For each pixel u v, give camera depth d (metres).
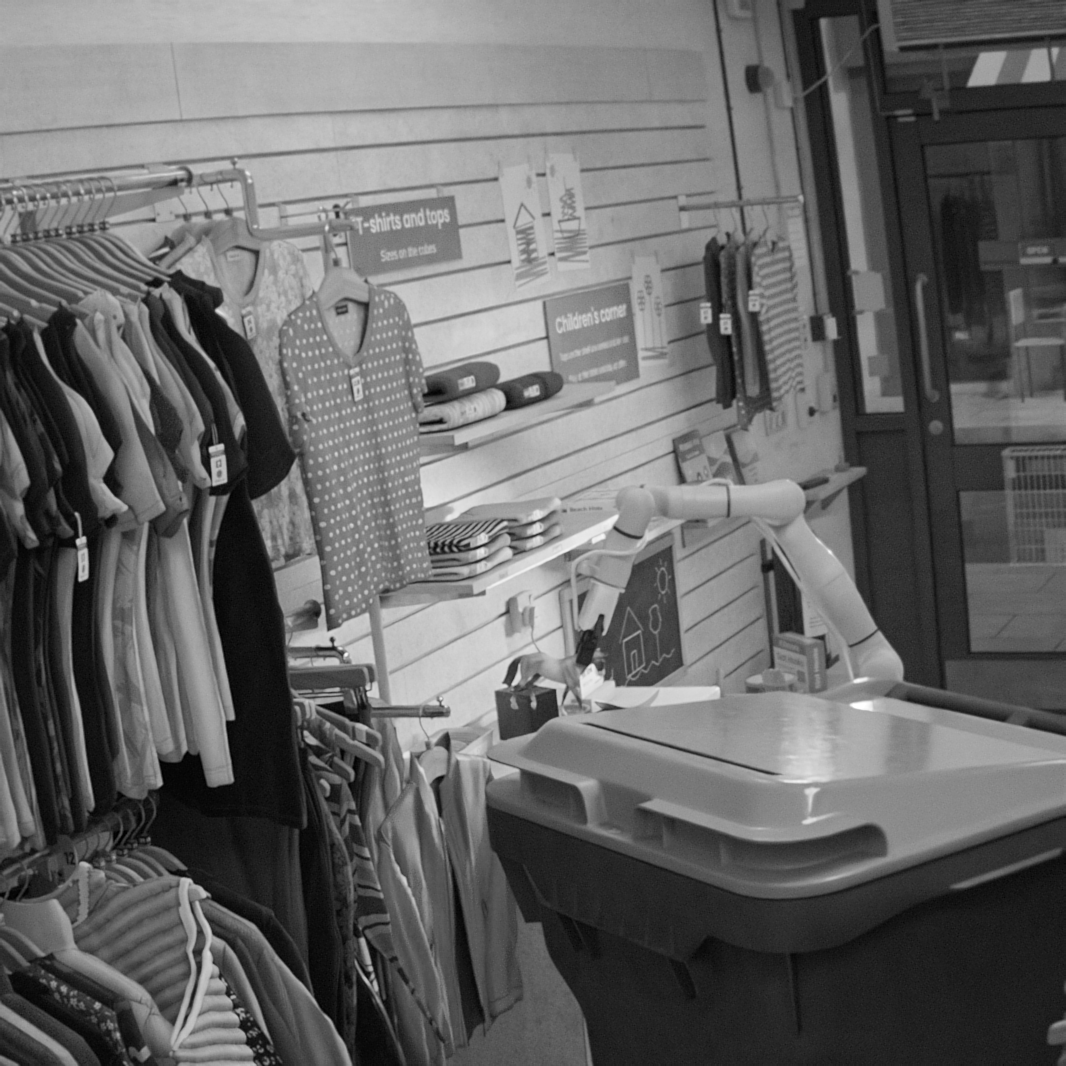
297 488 4.090
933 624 7.531
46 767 2.920
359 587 3.870
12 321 2.854
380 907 3.618
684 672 6.128
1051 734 3.297
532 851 3.323
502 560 4.603
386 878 3.976
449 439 4.363
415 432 4.055
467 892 4.242
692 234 6.233
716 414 6.386
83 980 3.070
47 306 2.912
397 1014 4.038
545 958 4.571
